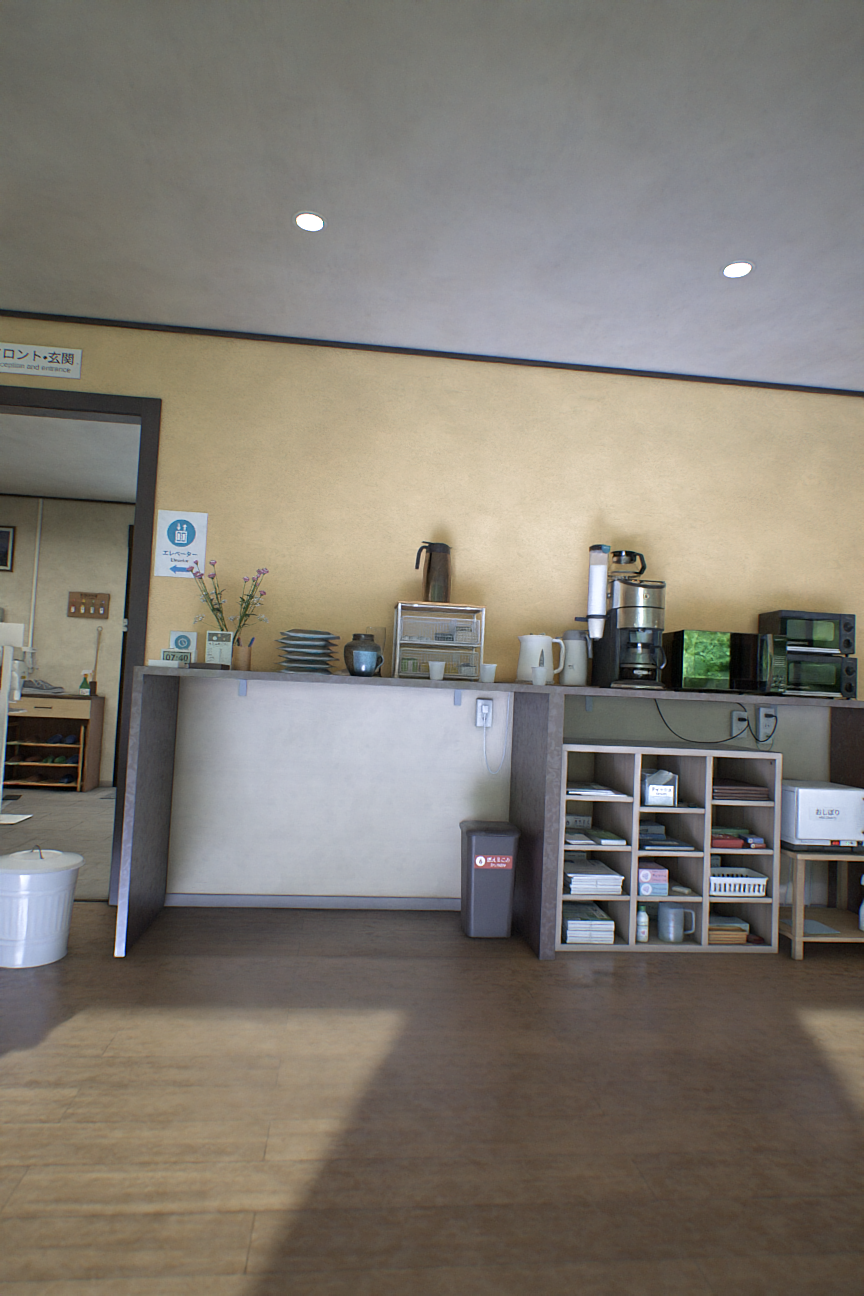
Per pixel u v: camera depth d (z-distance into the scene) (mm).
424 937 3016
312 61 1915
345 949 2836
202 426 3395
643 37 1801
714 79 1912
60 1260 1268
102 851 4236
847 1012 2464
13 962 2514
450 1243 1349
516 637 3506
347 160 2268
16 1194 1423
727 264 2708
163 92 2038
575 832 3153
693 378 3640
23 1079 1826
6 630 4969
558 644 3527
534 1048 2110
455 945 2938
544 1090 1888
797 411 3714
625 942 2991
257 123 2135
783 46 1808
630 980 2656
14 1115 1677
